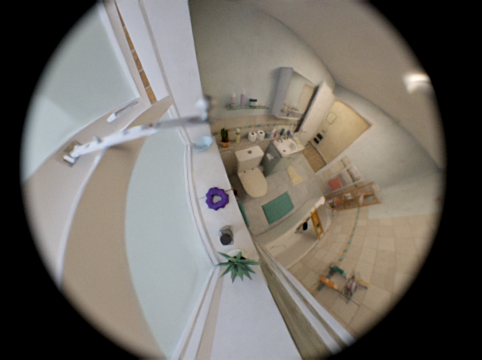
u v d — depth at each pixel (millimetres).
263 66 334
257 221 1298
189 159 371
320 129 1811
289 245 828
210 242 207
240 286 64
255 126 1021
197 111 322
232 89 530
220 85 467
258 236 1064
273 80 467
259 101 702
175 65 95
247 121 916
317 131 1939
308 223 989
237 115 814
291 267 378
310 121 962
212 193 308
